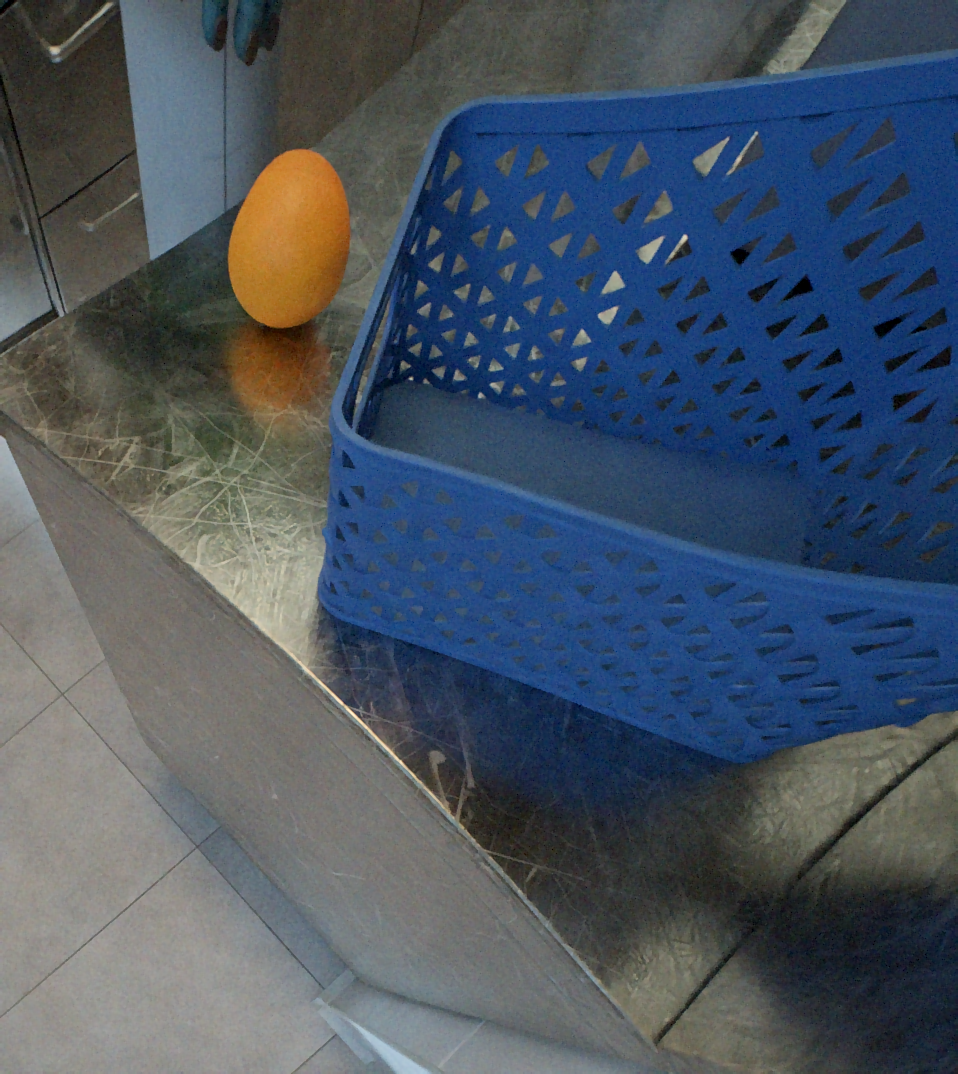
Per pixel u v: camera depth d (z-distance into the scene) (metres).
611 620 0.262
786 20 0.351
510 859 0.246
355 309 0.335
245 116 0.452
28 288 1.249
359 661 0.274
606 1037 0.254
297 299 0.294
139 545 0.329
